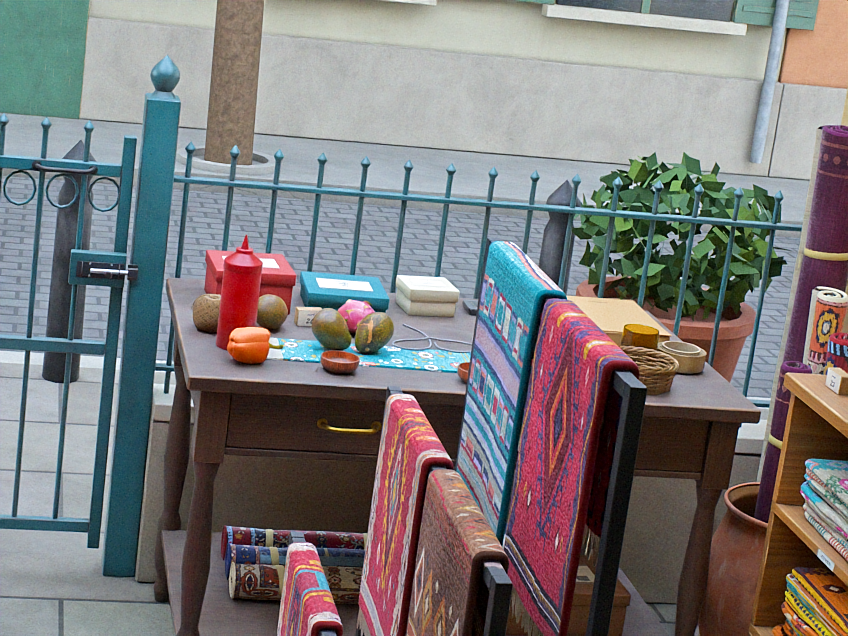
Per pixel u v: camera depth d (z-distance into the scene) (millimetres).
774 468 3939
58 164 4078
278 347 3526
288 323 3827
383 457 2749
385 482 2724
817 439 3508
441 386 3512
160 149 4077
